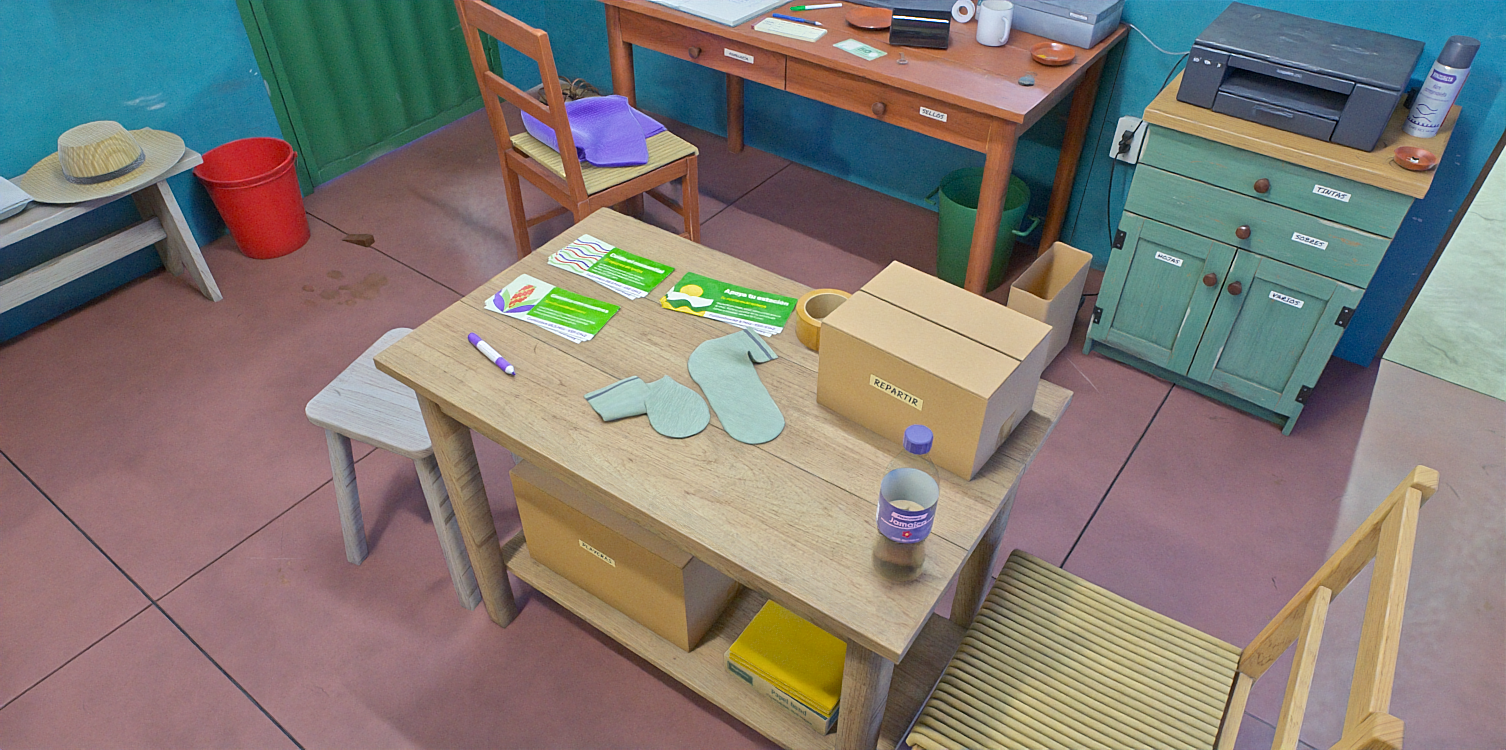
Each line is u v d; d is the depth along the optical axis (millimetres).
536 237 3100
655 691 1875
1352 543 1190
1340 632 1961
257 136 3080
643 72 3686
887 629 1122
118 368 2622
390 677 1899
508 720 1829
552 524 1762
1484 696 1849
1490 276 2915
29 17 2451
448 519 1888
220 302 2850
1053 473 2305
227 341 2708
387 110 3462
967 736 1324
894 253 3018
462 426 1621
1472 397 2500
